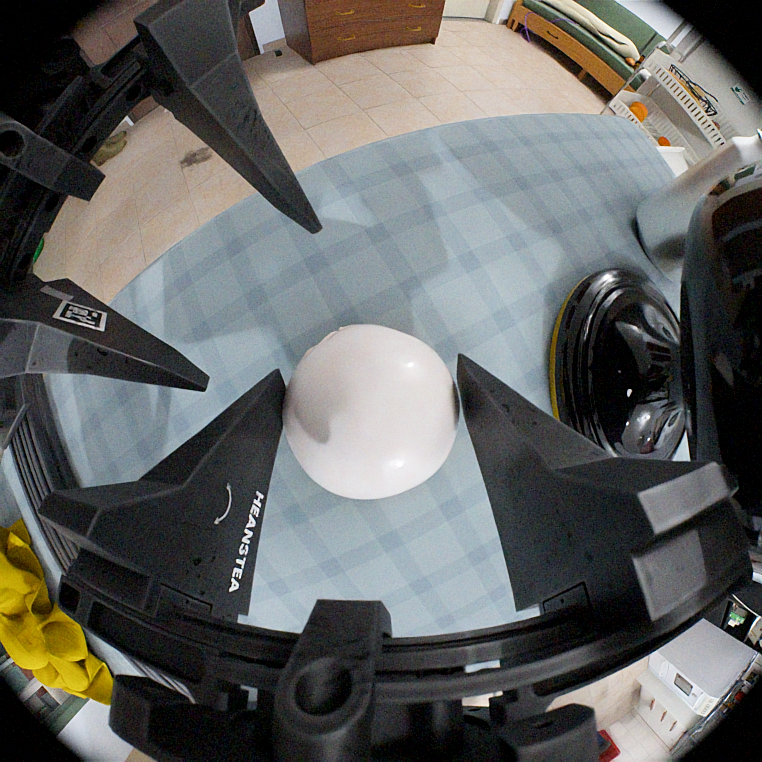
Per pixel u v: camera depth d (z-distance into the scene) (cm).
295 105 100.0
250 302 12.3
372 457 8.1
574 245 13.0
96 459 11.7
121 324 7.0
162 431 11.9
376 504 12.3
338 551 12.2
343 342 8.8
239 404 8.0
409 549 12.3
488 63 106.0
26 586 8.5
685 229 9.0
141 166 96.2
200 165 97.5
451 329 12.6
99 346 5.3
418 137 12.8
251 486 7.8
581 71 101.4
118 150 93.7
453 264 12.6
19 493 11.0
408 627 12.2
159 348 7.5
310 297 12.4
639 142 13.9
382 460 8.2
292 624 11.9
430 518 12.3
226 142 5.4
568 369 11.5
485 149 12.9
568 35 79.7
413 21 81.8
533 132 13.2
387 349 8.5
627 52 61.0
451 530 12.4
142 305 12.0
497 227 12.8
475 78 104.7
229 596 6.0
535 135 13.2
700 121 24.9
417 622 12.2
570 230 13.0
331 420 8.2
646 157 13.8
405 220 12.6
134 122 95.2
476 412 8.2
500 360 12.6
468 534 12.4
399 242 12.6
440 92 103.2
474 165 12.9
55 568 11.0
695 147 41.5
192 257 12.2
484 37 107.7
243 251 12.3
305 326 12.3
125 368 6.1
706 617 74.1
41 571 10.5
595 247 13.1
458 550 12.4
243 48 89.6
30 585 9.0
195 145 97.6
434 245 12.6
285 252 12.4
